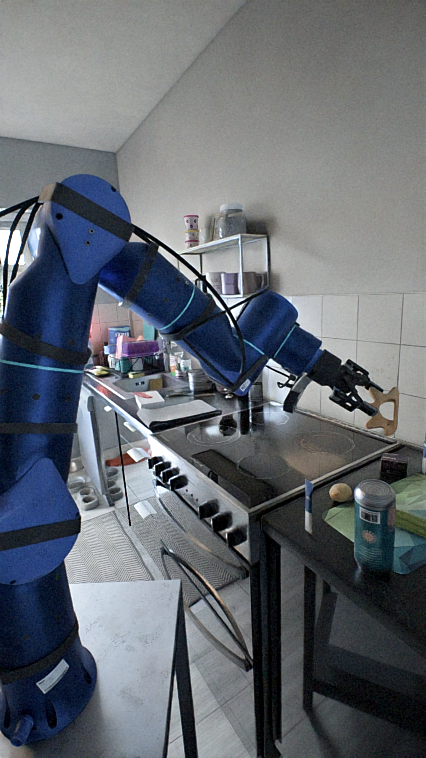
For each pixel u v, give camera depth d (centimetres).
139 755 49.6
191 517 109.0
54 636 52.4
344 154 114.4
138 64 173.7
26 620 49.2
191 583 118.5
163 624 70.3
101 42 156.6
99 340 296.8
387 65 98.2
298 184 132.4
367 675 64.1
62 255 41.6
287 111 130.7
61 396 43.3
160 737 51.6
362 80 105.0
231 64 151.5
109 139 255.4
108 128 238.5
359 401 75.8
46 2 132.6
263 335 68.8
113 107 212.3
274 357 80.3
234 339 67.0
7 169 243.9
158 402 163.3
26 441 41.4
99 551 203.2
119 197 43.6
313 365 78.5
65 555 45.1
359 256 116.3
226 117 160.3
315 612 73.9
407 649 55.8
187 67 178.5
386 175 104.2
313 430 125.1
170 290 56.4
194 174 190.3
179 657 83.1
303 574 75.2
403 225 102.6
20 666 50.3
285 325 70.3
